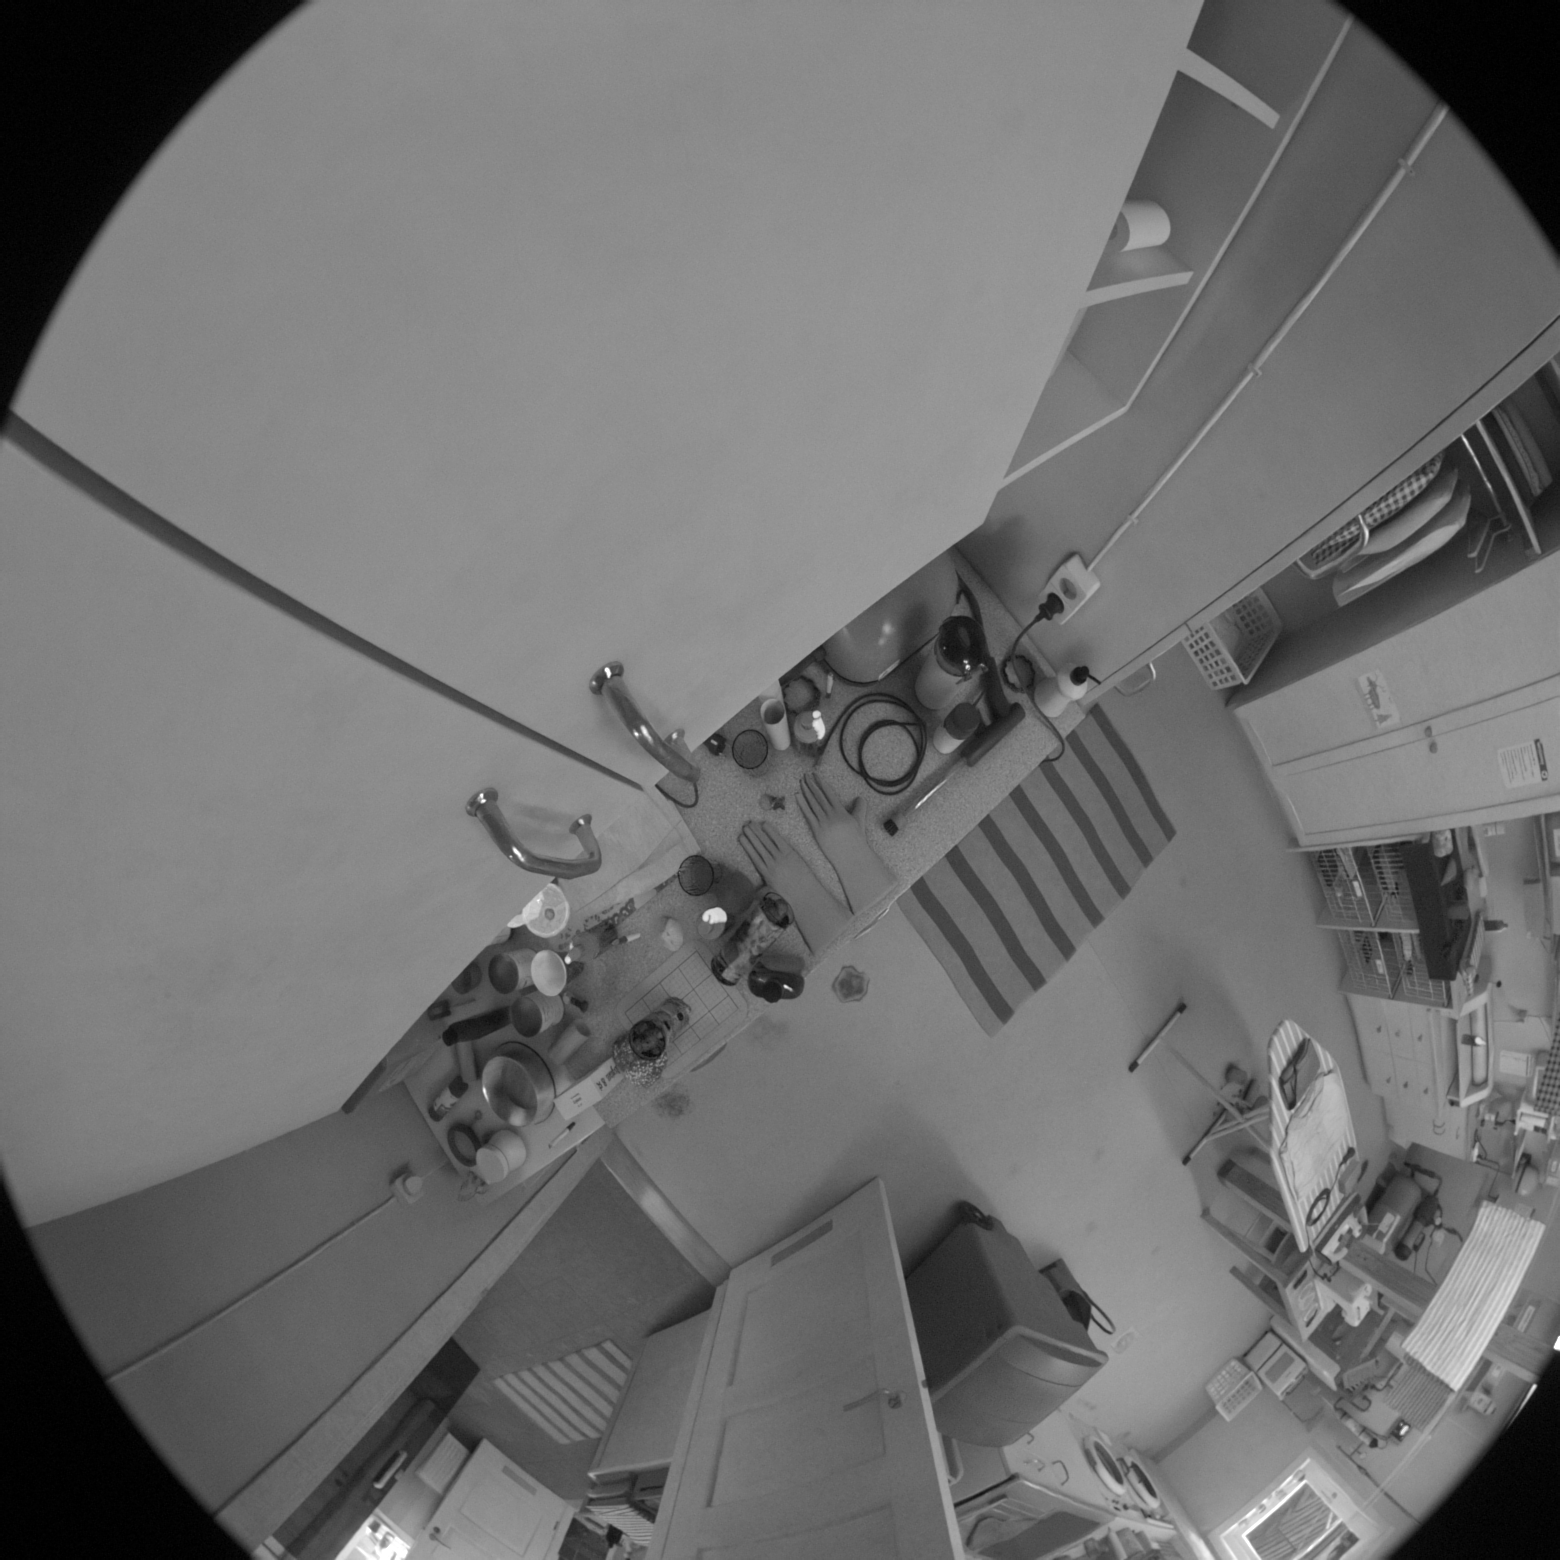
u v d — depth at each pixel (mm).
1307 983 1789
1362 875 1674
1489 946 931
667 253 88
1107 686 892
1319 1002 1775
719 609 274
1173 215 223
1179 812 1891
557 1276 1644
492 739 210
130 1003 62
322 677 108
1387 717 1048
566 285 80
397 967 288
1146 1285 1618
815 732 863
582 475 138
